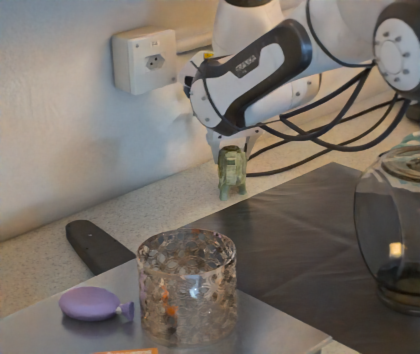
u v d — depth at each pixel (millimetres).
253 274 1267
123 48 1395
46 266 1306
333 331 1137
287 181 1541
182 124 1573
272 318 1086
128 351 990
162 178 1576
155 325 1038
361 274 1259
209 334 1034
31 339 1062
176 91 1542
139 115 1501
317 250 1322
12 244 1369
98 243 1319
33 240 1379
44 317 1102
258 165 1608
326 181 1537
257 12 1243
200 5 1523
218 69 1180
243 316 1091
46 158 1398
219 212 1444
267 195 1493
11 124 1337
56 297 1143
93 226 1370
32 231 1405
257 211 1441
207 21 1544
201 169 1600
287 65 1075
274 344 1038
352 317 1164
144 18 1453
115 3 1407
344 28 1020
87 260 1294
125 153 1505
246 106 1171
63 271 1292
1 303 1221
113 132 1474
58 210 1442
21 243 1371
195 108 1231
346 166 1590
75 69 1391
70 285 1257
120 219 1434
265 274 1265
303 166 1599
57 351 1038
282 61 1079
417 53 848
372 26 990
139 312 1106
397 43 859
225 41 1283
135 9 1437
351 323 1152
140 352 988
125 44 1389
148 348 995
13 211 1383
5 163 1349
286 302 1199
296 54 1059
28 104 1349
